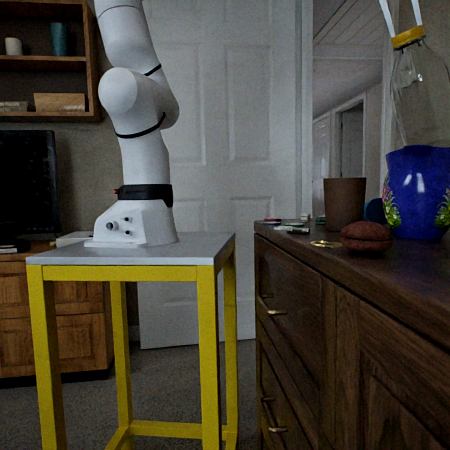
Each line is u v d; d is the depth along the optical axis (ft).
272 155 6.277
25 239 6.280
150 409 4.598
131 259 2.192
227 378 3.432
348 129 18.208
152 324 6.241
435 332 0.752
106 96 2.324
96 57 5.997
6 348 4.954
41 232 5.665
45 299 2.307
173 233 2.744
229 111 6.082
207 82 5.950
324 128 19.705
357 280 1.091
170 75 5.843
